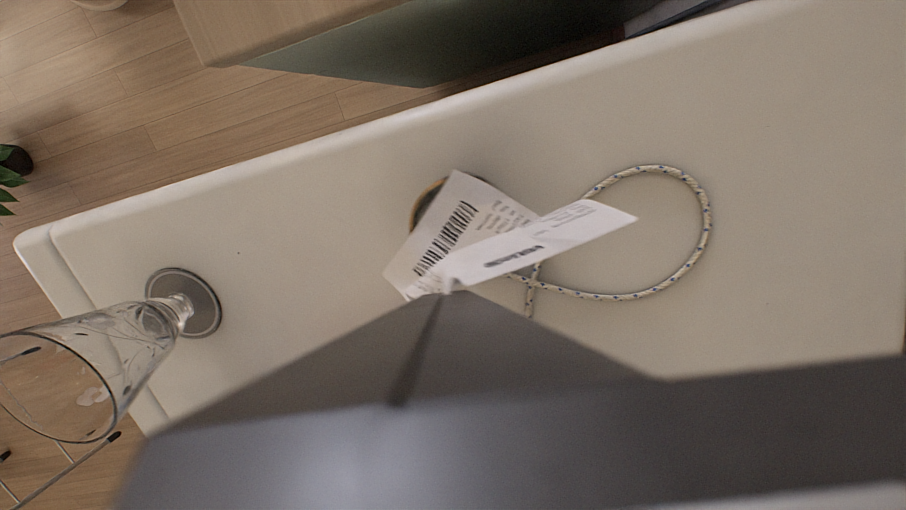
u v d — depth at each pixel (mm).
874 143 217
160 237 279
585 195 239
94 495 1809
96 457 1711
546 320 275
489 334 53
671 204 239
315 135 1120
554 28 596
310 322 294
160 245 282
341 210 260
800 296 252
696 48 208
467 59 649
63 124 1177
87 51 1094
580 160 234
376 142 241
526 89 224
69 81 1129
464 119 232
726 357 273
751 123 219
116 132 1171
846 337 259
